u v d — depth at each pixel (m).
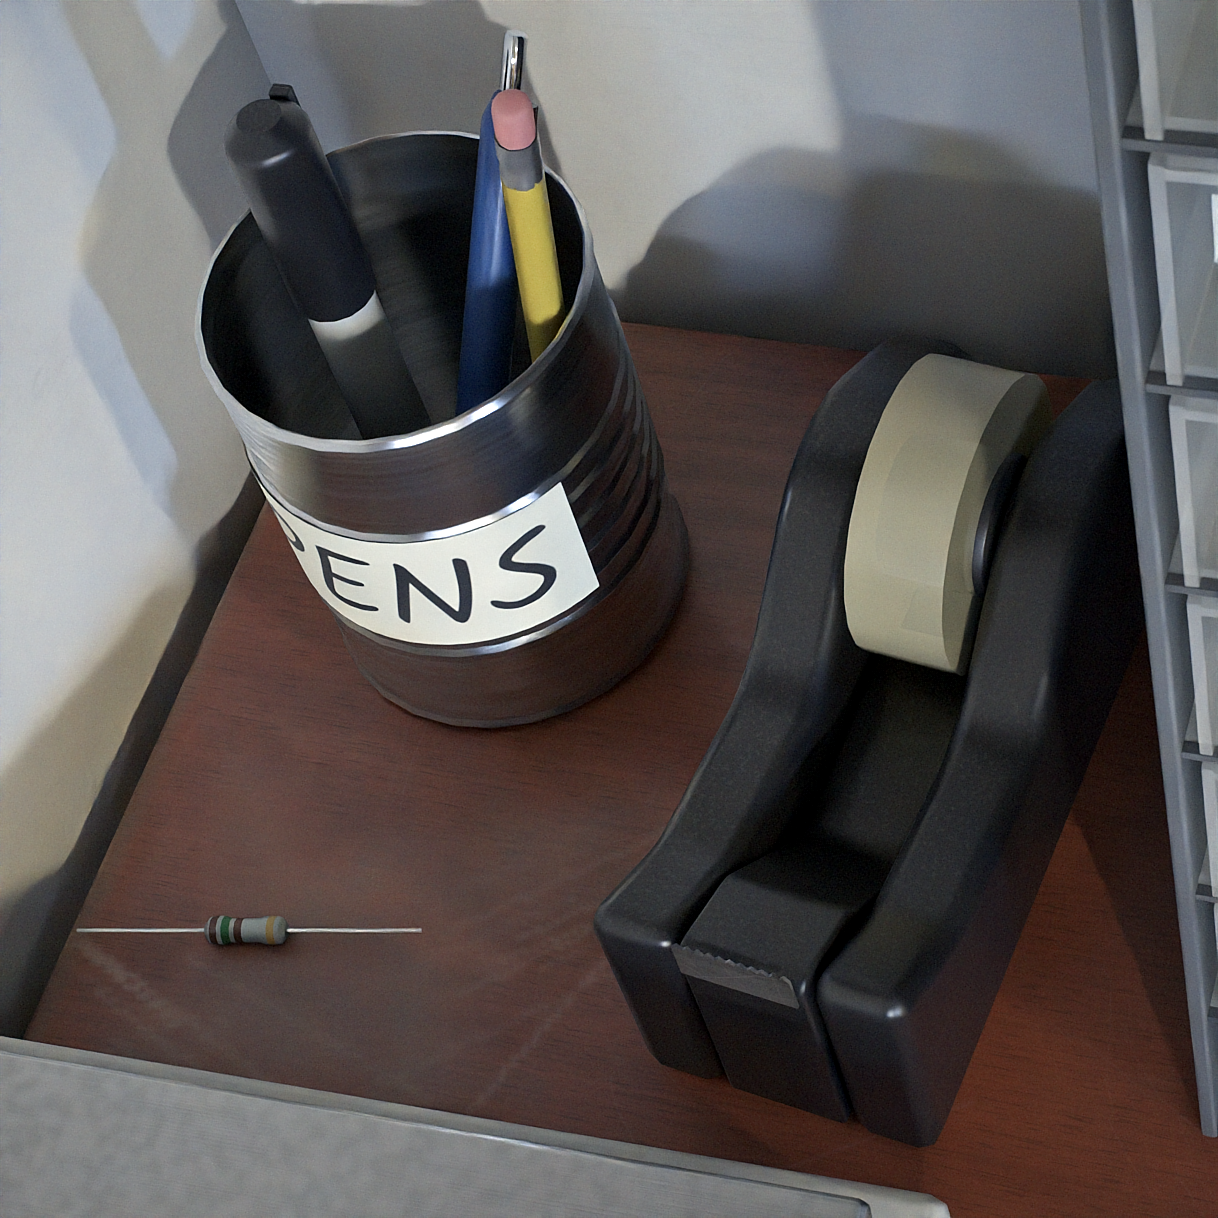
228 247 0.567
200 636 0.663
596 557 0.579
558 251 0.585
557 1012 0.572
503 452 0.541
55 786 0.613
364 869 0.599
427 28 0.622
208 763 0.622
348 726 0.620
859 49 0.586
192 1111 0.510
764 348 0.654
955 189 0.613
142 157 0.608
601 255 0.671
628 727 0.605
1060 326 0.640
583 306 0.540
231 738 0.624
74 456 0.600
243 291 0.576
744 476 0.635
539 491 0.554
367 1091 0.570
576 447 0.555
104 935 0.603
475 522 0.552
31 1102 0.517
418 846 0.599
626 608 0.597
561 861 0.590
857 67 0.590
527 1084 0.564
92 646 0.618
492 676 0.594
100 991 0.596
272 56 0.647
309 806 0.610
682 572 0.619
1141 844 0.566
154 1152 0.507
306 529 0.565
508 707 0.604
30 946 0.613
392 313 0.612
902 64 0.586
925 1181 0.536
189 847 0.611
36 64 0.566
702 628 0.615
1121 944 0.555
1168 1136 0.532
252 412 0.583
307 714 0.624
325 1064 0.576
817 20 0.583
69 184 0.583
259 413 0.588
